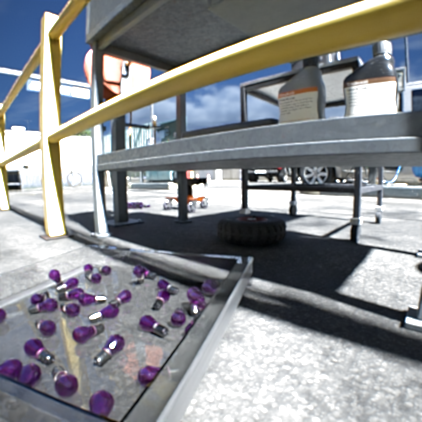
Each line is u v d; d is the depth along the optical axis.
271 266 0.698
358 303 0.461
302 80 0.578
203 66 0.403
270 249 0.867
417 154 0.371
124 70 1.259
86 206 2.377
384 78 0.472
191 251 0.858
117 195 1.366
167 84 0.467
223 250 0.866
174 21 0.877
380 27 0.242
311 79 0.565
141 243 0.968
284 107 0.618
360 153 0.407
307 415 0.229
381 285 0.533
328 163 0.695
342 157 0.484
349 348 0.332
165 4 0.773
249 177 14.065
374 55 0.490
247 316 0.440
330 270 0.648
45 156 0.986
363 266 0.663
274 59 0.336
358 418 0.219
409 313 0.385
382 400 0.236
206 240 1.010
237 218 1.031
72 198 3.548
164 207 1.993
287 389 0.268
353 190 0.907
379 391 0.249
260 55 0.339
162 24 0.894
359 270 0.635
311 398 0.251
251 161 0.641
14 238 1.027
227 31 0.956
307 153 0.468
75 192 5.500
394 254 0.751
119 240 1.015
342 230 1.144
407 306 0.430
